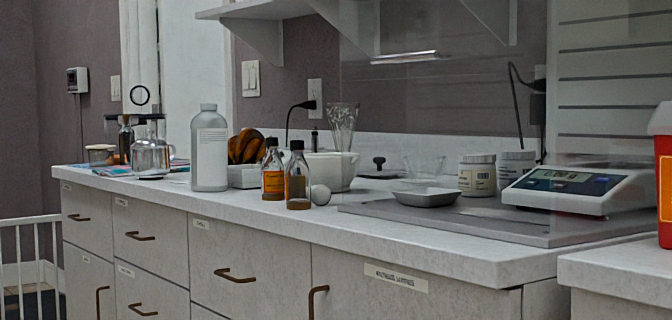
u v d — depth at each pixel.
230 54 2.634
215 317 1.461
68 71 4.024
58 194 4.562
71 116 4.247
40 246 4.894
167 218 1.622
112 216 1.908
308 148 1.981
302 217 1.162
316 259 1.159
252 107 2.565
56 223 4.639
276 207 1.278
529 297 0.859
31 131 4.820
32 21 4.783
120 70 3.569
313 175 1.452
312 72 2.256
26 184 4.823
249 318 1.348
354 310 1.087
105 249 1.969
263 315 1.306
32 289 4.714
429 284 0.952
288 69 2.364
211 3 3.600
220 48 3.640
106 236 1.956
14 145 4.769
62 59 4.317
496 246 0.906
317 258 1.157
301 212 1.215
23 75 4.773
